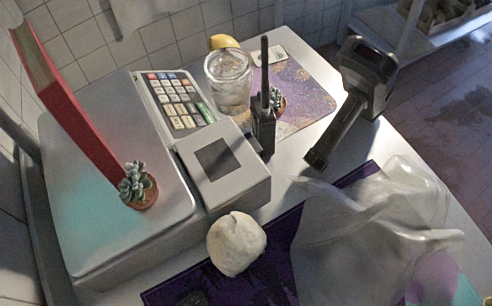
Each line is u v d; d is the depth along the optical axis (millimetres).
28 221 438
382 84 412
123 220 396
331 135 504
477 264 446
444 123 1629
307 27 1767
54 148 463
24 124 603
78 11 996
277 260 478
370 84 417
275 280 462
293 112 623
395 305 428
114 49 1222
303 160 569
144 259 423
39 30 949
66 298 415
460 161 1498
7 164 456
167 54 1406
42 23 937
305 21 1718
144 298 452
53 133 479
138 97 507
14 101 586
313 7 1659
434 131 1603
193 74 696
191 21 1335
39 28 944
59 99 261
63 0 925
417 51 1636
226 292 455
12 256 353
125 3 1039
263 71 399
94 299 449
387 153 569
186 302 415
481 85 1784
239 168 443
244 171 440
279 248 488
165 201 408
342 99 640
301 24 1722
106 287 431
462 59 1916
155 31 1272
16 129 420
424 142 1569
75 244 378
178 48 1414
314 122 610
